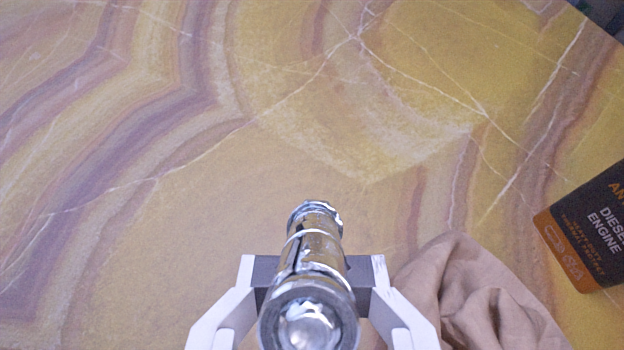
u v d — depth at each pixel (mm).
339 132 559
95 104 563
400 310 129
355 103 582
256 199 510
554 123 581
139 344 431
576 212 437
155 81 585
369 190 522
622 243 394
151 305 449
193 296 455
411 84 602
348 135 558
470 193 526
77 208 495
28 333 431
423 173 536
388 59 622
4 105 557
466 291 449
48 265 463
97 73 587
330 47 628
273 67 606
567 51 645
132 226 488
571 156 558
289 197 513
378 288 137
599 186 399
